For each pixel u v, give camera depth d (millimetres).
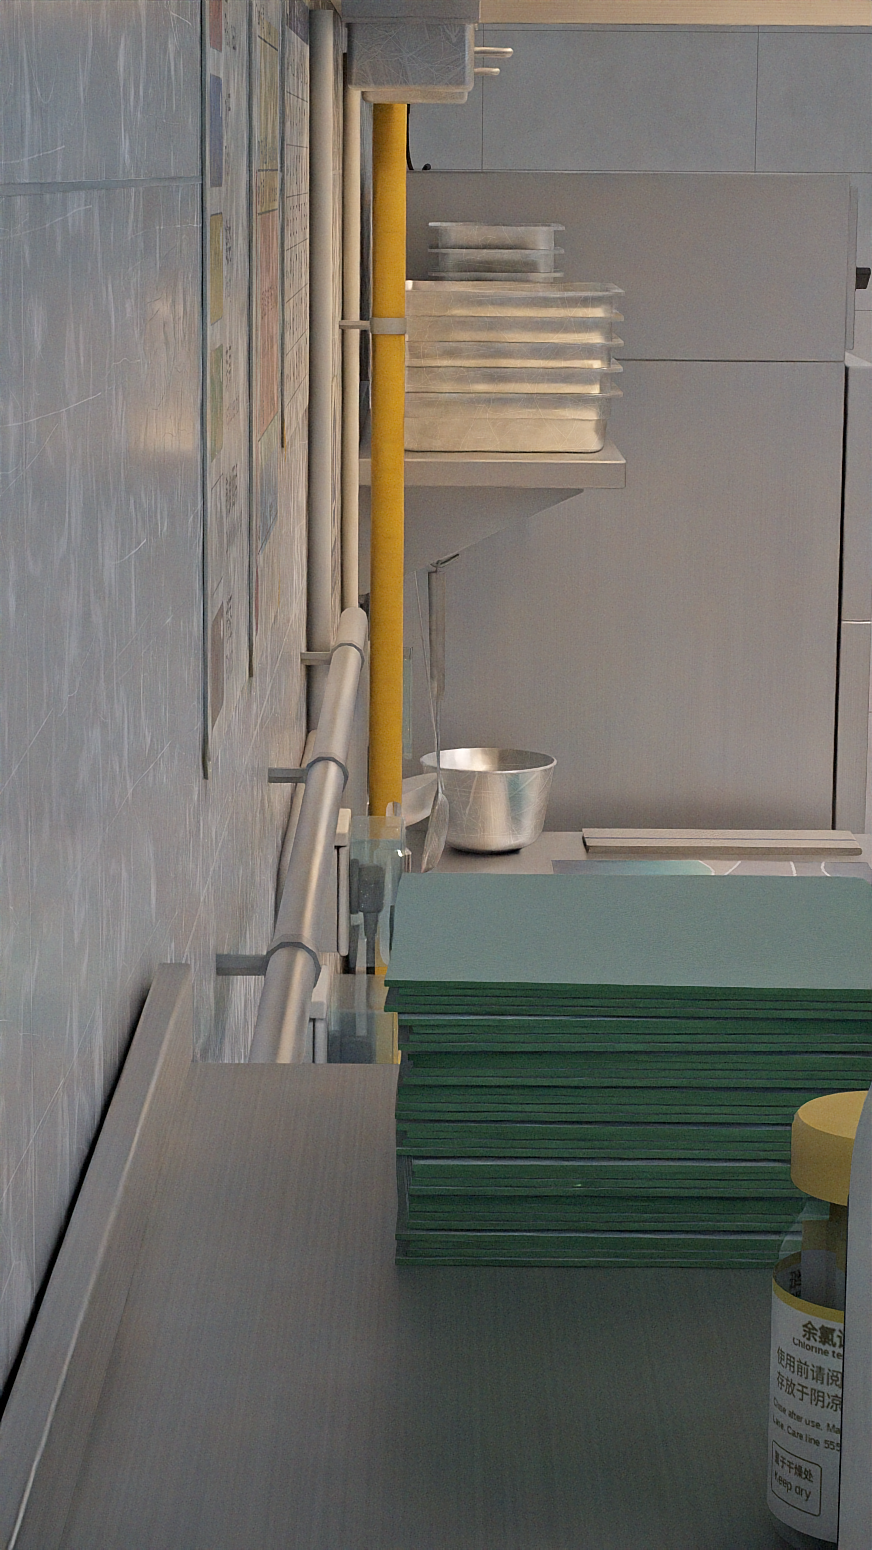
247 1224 998
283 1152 1071
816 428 4440
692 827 4532
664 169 7479
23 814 799
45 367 837
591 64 7439
